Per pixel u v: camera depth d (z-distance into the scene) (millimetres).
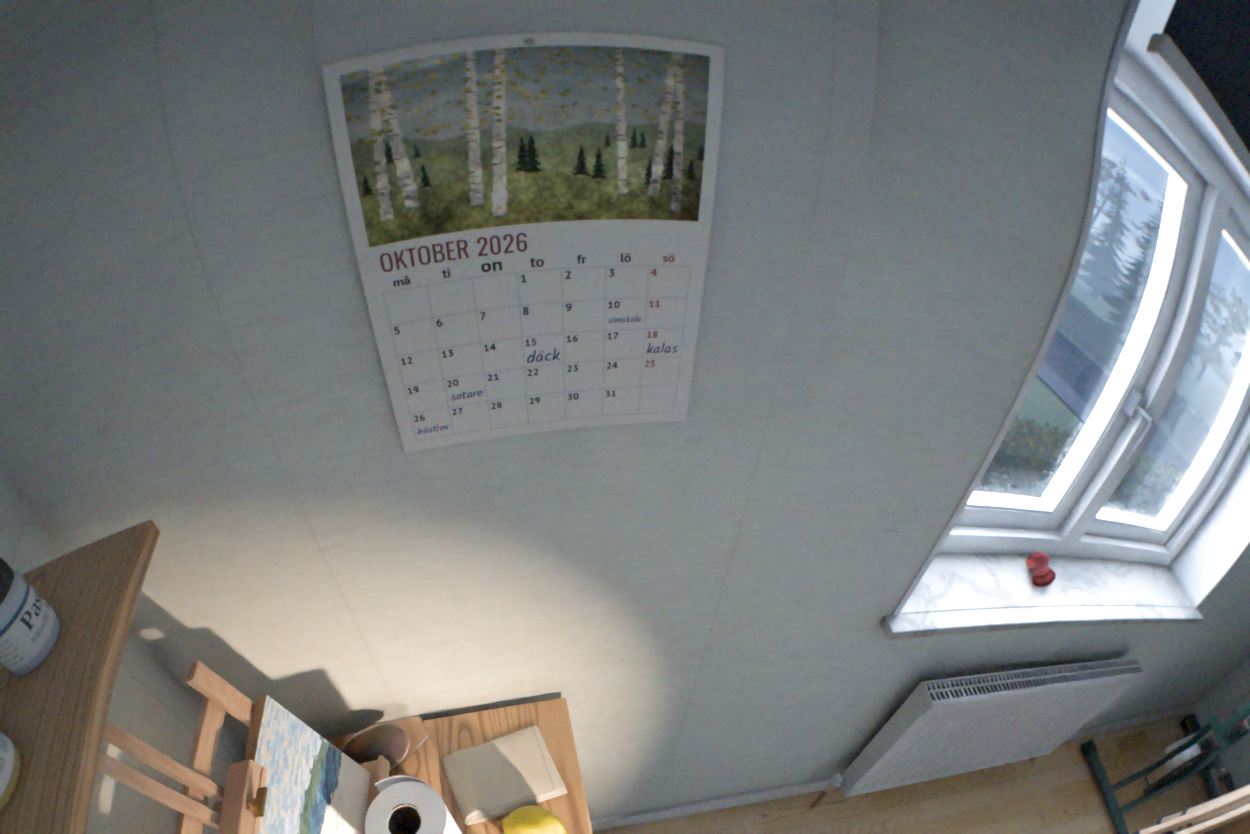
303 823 692
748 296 434
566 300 423
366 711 973
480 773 946
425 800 723
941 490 685
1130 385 607
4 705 351
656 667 1008
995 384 513
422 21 140
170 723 754
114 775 448
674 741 1282
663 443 593
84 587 398
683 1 127
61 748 332
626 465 615
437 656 877
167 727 745
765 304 442
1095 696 1244
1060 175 192
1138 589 1024
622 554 748
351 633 790
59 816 311
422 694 960
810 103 231
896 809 1705
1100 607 987
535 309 428
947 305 422
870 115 227
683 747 1317
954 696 1130
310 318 392
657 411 548
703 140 282
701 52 190
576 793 942
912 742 1296
